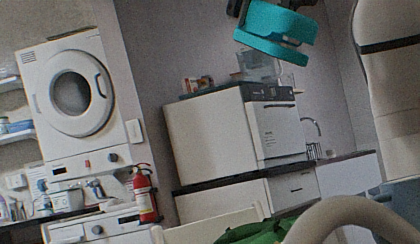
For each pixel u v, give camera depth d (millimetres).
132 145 3687
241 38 730
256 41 706
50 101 3912
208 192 3675
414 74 876
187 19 4238
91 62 3811
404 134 880
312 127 5676
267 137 3669
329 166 4393
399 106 878
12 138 4483
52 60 3881
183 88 3758
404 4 870
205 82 3930
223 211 3661
